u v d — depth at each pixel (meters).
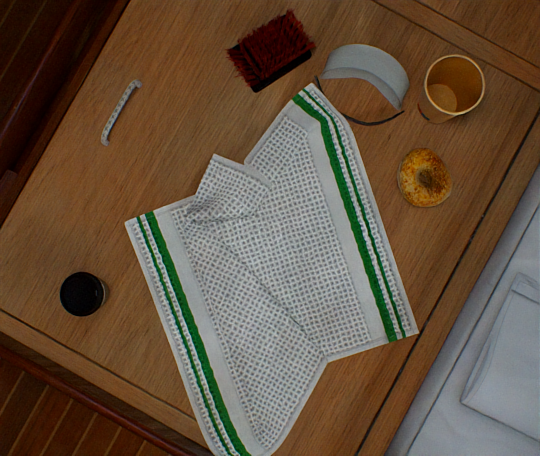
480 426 1.125
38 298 1.257
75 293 1.152
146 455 1.695
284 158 1.256
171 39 1.281
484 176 1.268
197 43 1.281
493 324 1.137
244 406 1.244
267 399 1.236
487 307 1.145
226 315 1.237
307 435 1.244
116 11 1.284
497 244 1.235
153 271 1.256
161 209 1.262
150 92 1.276
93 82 1.277
